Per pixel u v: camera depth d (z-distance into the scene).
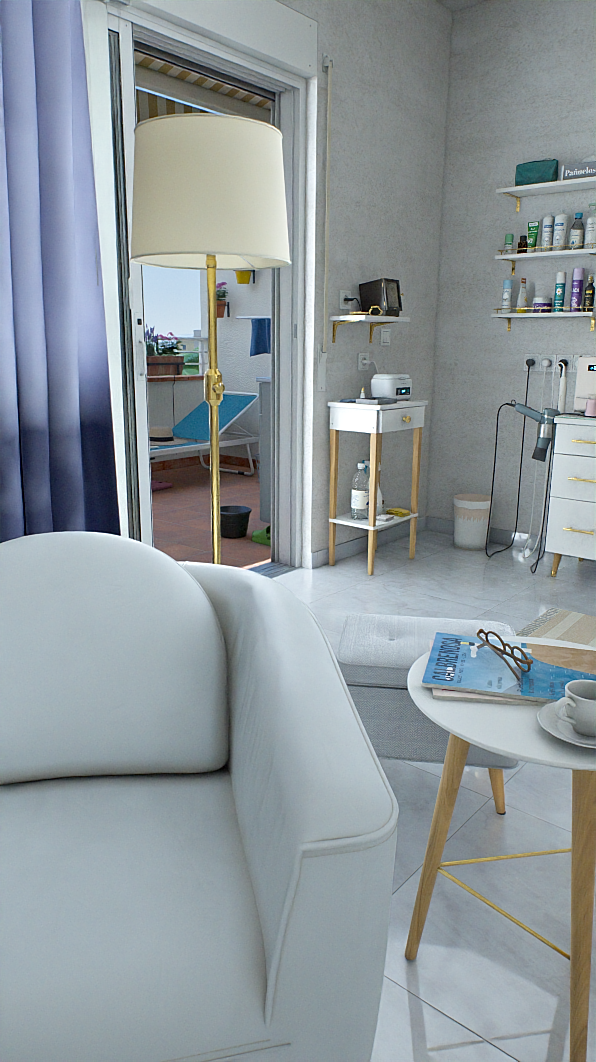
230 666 1.278
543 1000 1.269
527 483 4.003
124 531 2.816
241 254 1.517
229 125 1.472
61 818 1.046
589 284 3.534
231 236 1.506
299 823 0.751
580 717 0.993
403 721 1.726
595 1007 1.257
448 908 1.474
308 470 3.557
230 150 1.480
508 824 1.732
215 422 1.748
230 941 0.802
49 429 2.023
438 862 1.283
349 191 3.421
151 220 1.525
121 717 1.169
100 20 2.343
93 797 1.117
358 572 3.613
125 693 1.176
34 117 1.824
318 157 3.227
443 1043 1.190
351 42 3.268
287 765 0.828
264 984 0.778
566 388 3.520
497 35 3.685
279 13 2.921
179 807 1.091
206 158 1.472
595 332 3.641
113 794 1.129
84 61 1.919
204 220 1.491
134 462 2.843
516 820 1.747
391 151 3.612
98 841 0.975
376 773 0.815
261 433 4.229
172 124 1.470
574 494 3.385
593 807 1.047
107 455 2.182
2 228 1.796
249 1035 0.758
